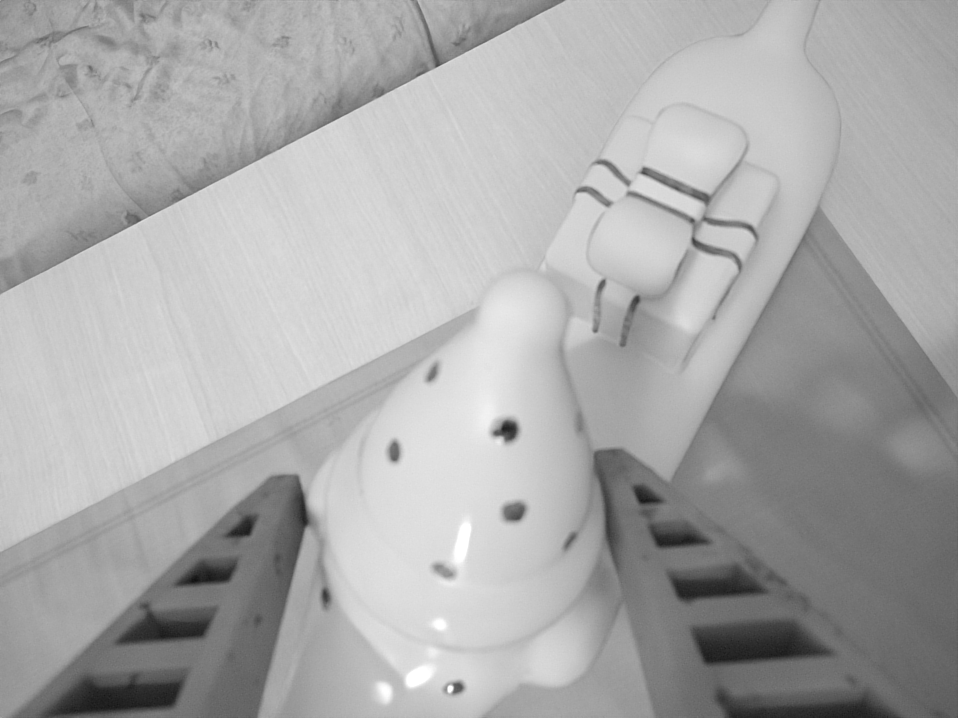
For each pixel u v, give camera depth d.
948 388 0.207
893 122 0.231
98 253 0.261
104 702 0.071
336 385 0.234
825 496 0.204
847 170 0.229
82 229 0.774
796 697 0.061
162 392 0.243
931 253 0.218
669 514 0.085
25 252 0.770
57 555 0.232
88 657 0.070
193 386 0.242
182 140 0.756
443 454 0.067
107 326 0.252
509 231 0.240
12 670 0.225
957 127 0.227
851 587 0.197
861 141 0.231
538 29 0.258
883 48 0.238
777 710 0.062
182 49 0.782
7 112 0.789
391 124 0.257
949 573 0.195
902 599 0.195
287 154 0.260
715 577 0.077
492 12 0.767
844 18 0.242
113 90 0.776
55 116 0.784
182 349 0.246
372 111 0.259
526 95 0.252
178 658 0.069
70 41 0.797
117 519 0.233
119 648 0.071
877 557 0.198
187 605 0.077
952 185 0.223
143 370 0.246
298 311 0.243
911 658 0.191
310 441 0.230
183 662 0.069
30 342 0.255
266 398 0.237
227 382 0.241
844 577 0.198
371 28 0.754
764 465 0.209
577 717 0.199
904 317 0.215
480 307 0.062
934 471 0.202
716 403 0.215
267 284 0.248
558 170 0.243
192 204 0.260
